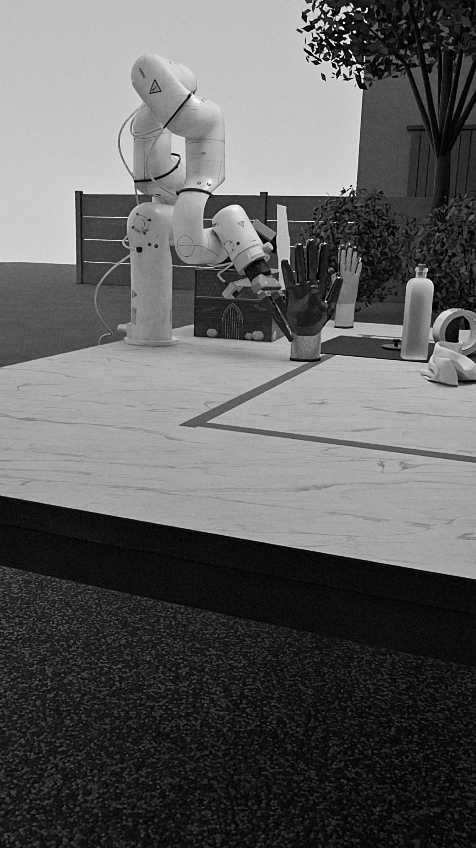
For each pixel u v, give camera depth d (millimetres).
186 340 1776
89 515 649
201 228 1505
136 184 1605
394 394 1211
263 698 1578
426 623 571
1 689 1574
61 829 1203
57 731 1447
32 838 1182
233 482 739
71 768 1346
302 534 613
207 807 1264
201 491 710
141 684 1613
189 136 1485
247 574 617
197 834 1204
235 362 1476
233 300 1793
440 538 614
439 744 1446
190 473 763
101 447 846
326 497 705
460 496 720
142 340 1673
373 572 567
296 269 1475
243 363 1468
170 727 1472
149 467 778
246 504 679
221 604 633
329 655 1754
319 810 1266
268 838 1201
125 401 1089
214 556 613
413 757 1407
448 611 563
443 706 1569
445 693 1616
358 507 681
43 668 1658
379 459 837
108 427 937
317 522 640
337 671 1688
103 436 893
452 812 1269
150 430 929
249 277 1534
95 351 1557
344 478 764
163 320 1672
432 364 1363
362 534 617
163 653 1738
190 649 1760
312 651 1769
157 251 1624
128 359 1468
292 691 1607
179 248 1531
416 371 1446
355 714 1534
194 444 872
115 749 1402
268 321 1779
